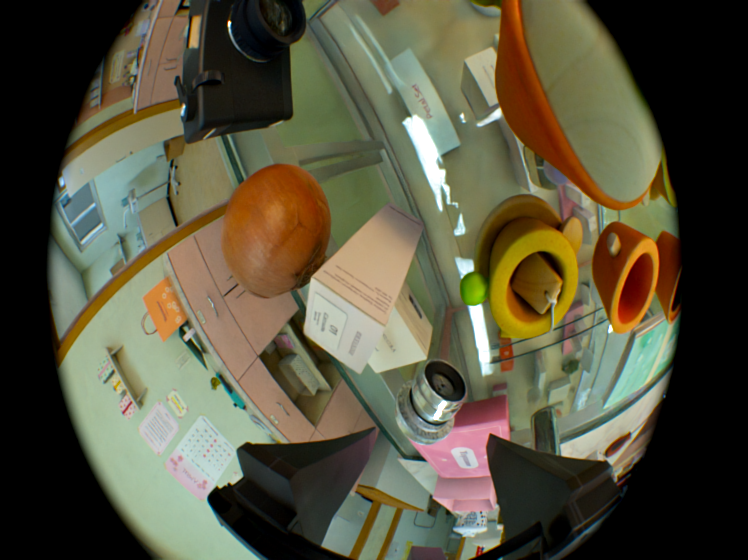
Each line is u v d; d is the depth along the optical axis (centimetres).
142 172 141.4
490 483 20.1
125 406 38.3
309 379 138.3
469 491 21.4
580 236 6.4
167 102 83.1
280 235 9.1
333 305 6.1
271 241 9.0
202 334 77.5
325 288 6.0
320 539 5.2
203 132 7.0
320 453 6.5
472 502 26.9
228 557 43.5
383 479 133.3
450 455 18.8
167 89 72.6
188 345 77.7
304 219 9.8
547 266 7.1
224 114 7.3
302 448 6.6
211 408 95.8
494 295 8.4
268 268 9.5
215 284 89.7
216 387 95.6
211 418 93.1
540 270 7.5
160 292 68.9
